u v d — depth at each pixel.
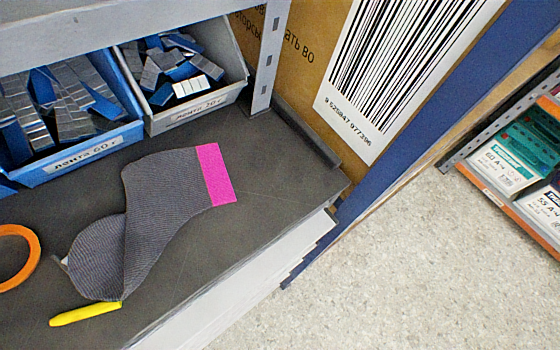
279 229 0.385
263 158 0.433
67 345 0.288
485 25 0.278
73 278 0.309
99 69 0.390
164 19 0.257
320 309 1.067
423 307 1.139
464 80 0.273
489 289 1.227
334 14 0.402
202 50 0.442
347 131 0.490
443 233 1.316
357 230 1.245
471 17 0.283
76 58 0.391
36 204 0.345
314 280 1.112
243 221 0.381
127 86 0.329
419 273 1.204
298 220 0.398
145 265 0.313
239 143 0.438
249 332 0.990
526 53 0.230
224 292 0.374
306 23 0.449
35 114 0.334
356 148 0.492
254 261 0.399
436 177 1.465
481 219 1.392
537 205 1.256
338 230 0.575
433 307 1.147
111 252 0.331
